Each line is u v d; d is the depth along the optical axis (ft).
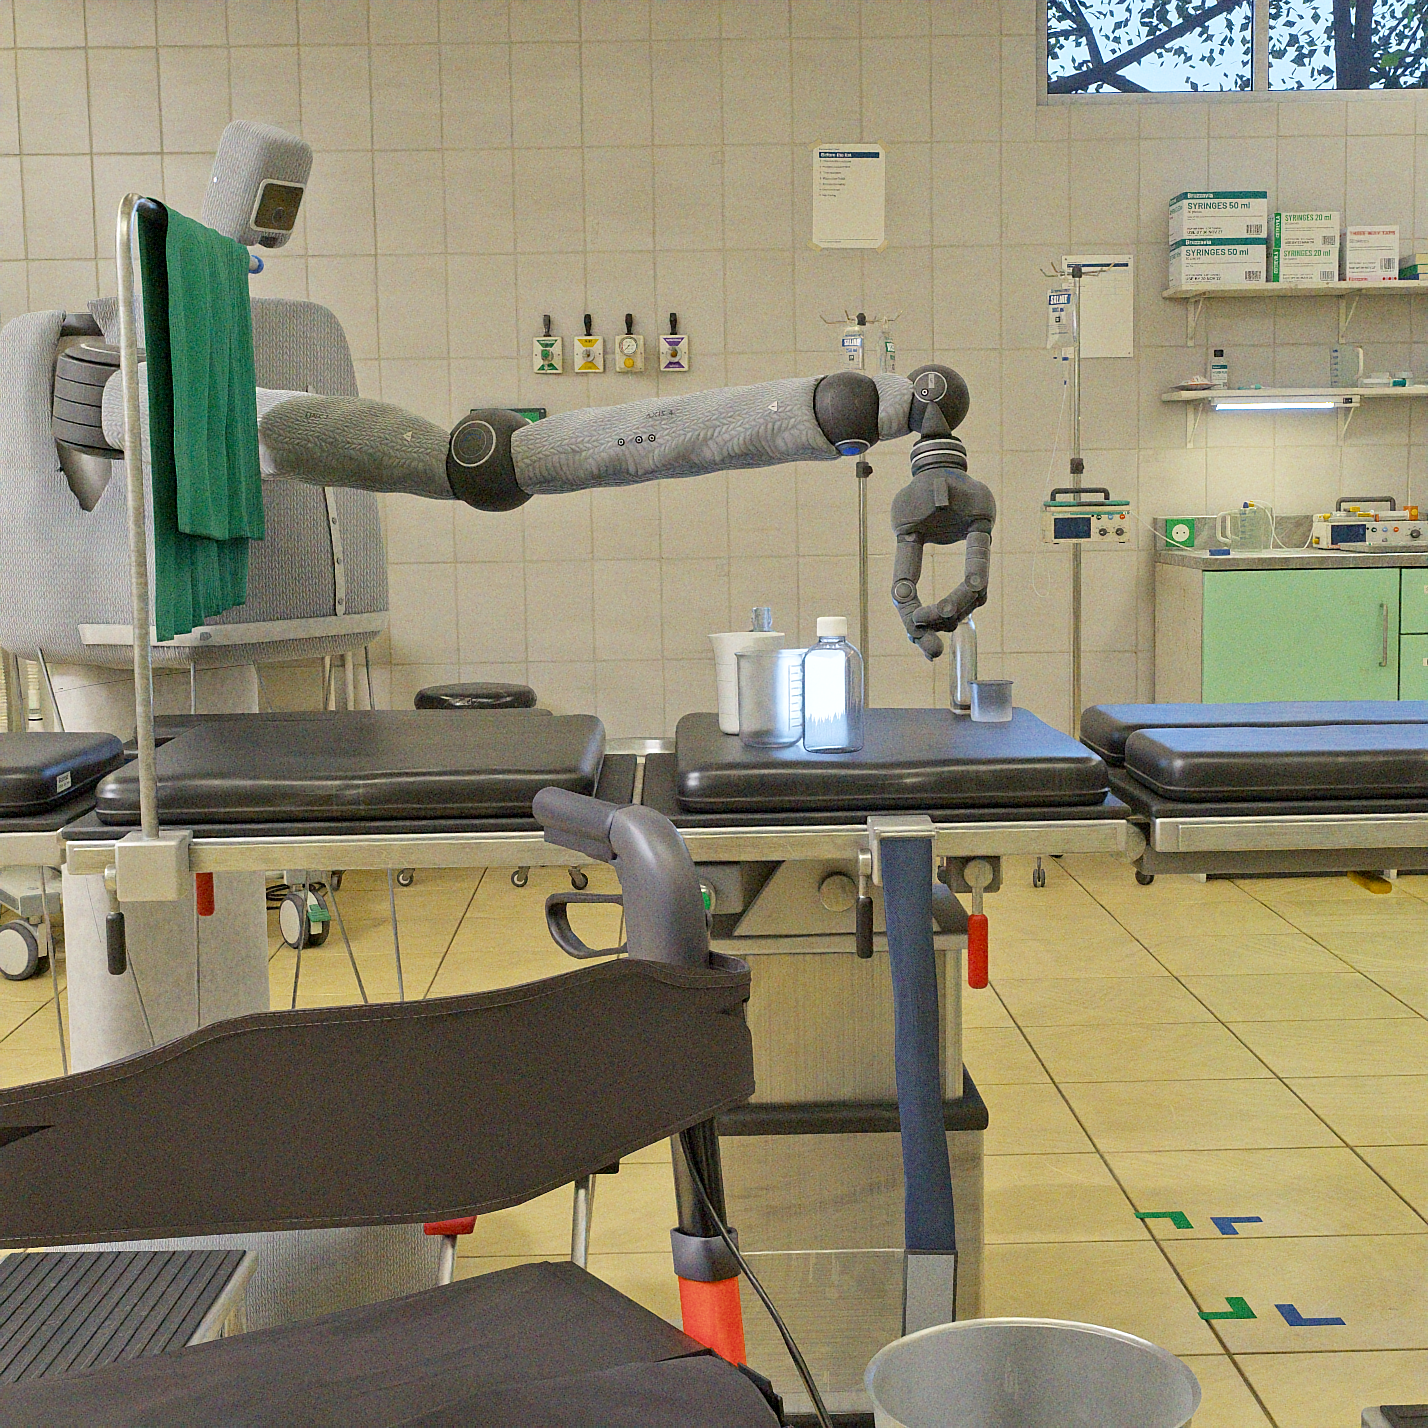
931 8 20.530
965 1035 14.350
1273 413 21.013
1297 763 6.929
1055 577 21.132
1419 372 20.996
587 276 20.726
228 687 10.122
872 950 6.739
